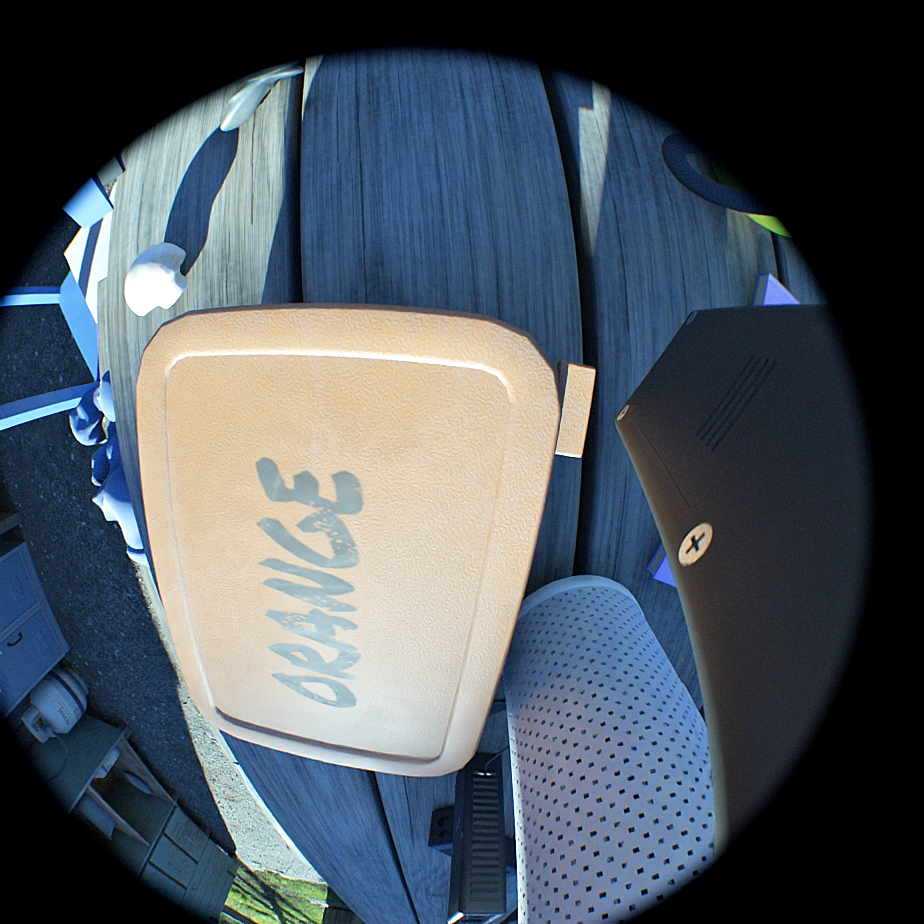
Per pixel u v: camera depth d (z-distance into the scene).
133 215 0.140
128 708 1.502
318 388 0.103
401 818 0.287
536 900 0.061
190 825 1.761
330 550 0.119
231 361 0.102
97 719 1.535
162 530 0.122
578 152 0.119
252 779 0.289
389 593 0.122
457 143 0.124
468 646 0.126
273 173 0.134
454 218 0.139
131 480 0.195
